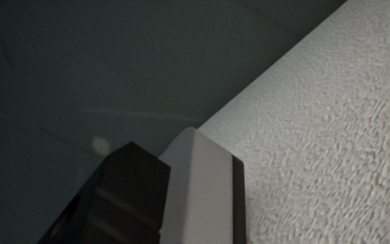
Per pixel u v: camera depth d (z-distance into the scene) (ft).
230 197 0.206
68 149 0.462
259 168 0.262
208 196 0.198
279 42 0.397
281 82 0.340
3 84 0.450
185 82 0.422
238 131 0.333
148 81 0.427
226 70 0.412
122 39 0.417
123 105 0.438
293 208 0.206
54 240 0.211
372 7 0.313
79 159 0.464
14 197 0.491
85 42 0.423
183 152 0.222
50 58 0.433
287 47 0.398
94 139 0.455
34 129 0.461
